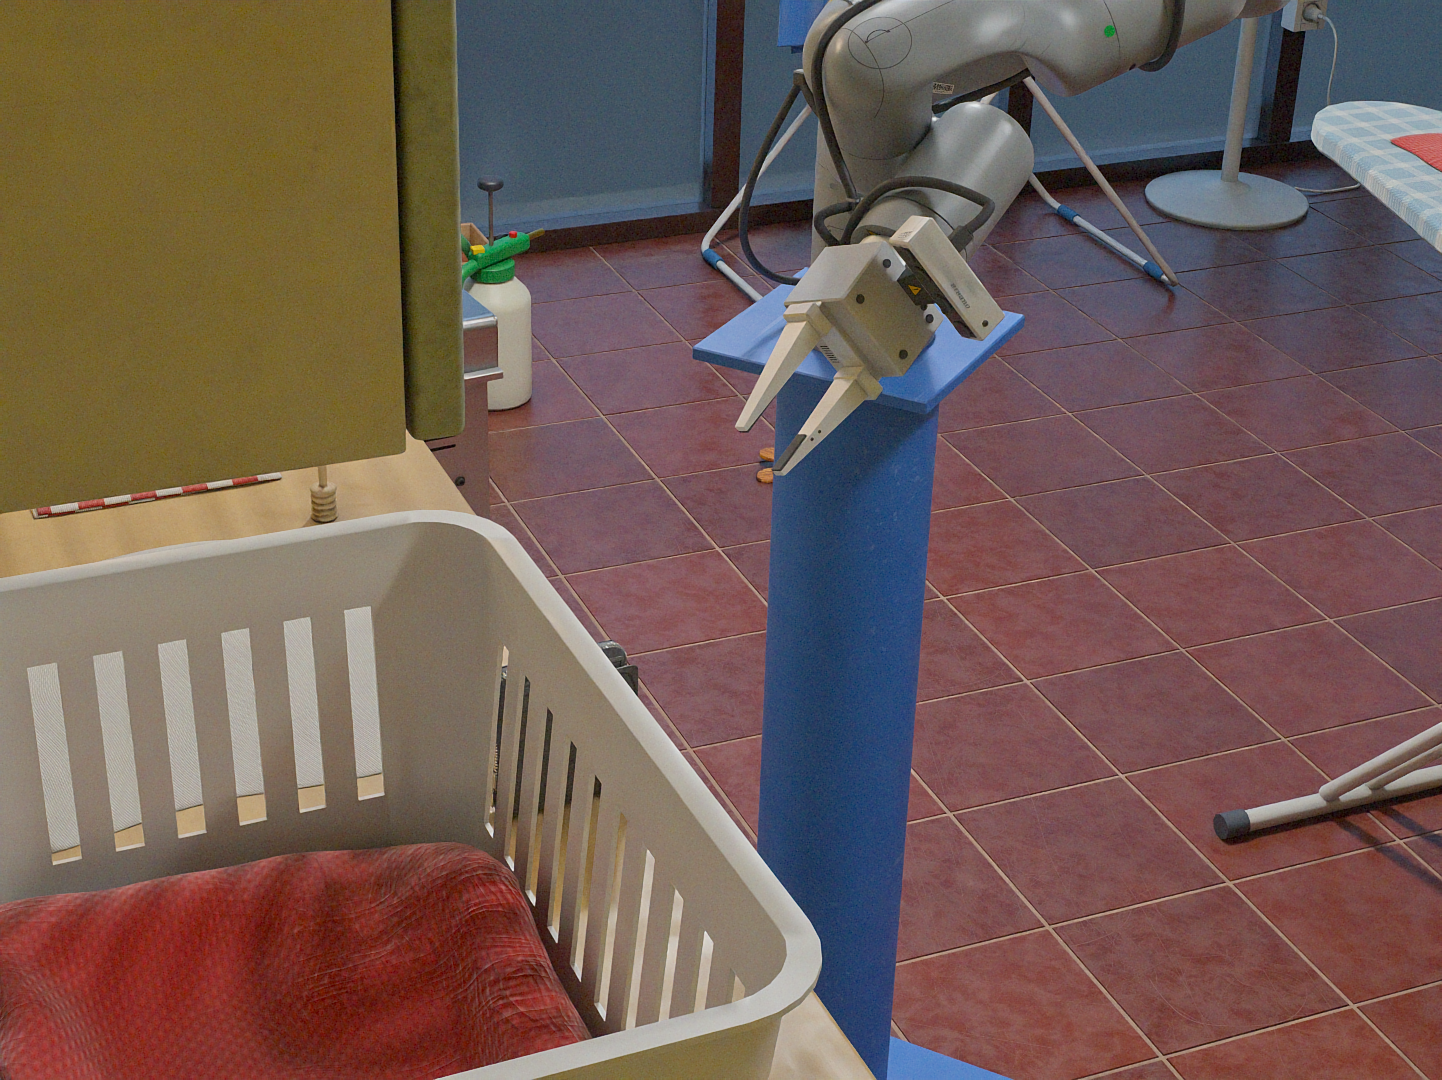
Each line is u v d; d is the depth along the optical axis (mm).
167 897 1301
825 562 2149
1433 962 2871
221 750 1370
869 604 2166
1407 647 3529
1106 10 1700
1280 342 4523
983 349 2089
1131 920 2927
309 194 667
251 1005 1268
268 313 678
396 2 657
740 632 3511
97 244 650
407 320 700
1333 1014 2779
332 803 1411
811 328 1592
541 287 4656
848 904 2318
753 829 3073
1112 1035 2735
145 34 630
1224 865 3033
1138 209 5139
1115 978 2826
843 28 1648
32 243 643
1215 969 2847
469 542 1366
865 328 1593
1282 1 1843
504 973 1245
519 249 4118
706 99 4871
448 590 1382
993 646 3500
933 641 3505
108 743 1559
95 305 657
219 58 640
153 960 1274
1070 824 3103
